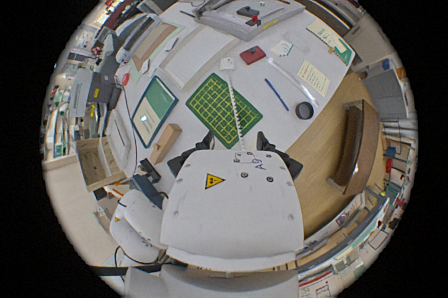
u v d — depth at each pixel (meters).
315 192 1.165
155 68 0.422
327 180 1.096
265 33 0.311
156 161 0.416
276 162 0.091
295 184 1.219
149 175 0.470
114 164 0.948
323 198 1.139
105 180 0.734
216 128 0.400
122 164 0.530
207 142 0.145
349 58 0.210
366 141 0.557
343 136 0.994
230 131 0.392
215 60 0.363
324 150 1.091
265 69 0.341
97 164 0.812
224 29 0.322
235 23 0.264
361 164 0.598
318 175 1.138
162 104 0.427
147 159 0.492
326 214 1.136
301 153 1.167
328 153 1.080
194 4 0.329
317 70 0.292
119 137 0.555
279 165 0.087
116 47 0.738
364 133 0.561
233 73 0.366
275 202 0.054
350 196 0.994
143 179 0.477
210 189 0.064
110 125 0.553
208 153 0.106
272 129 0.365
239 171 0.079
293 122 0.347
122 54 0.380
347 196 1.015
